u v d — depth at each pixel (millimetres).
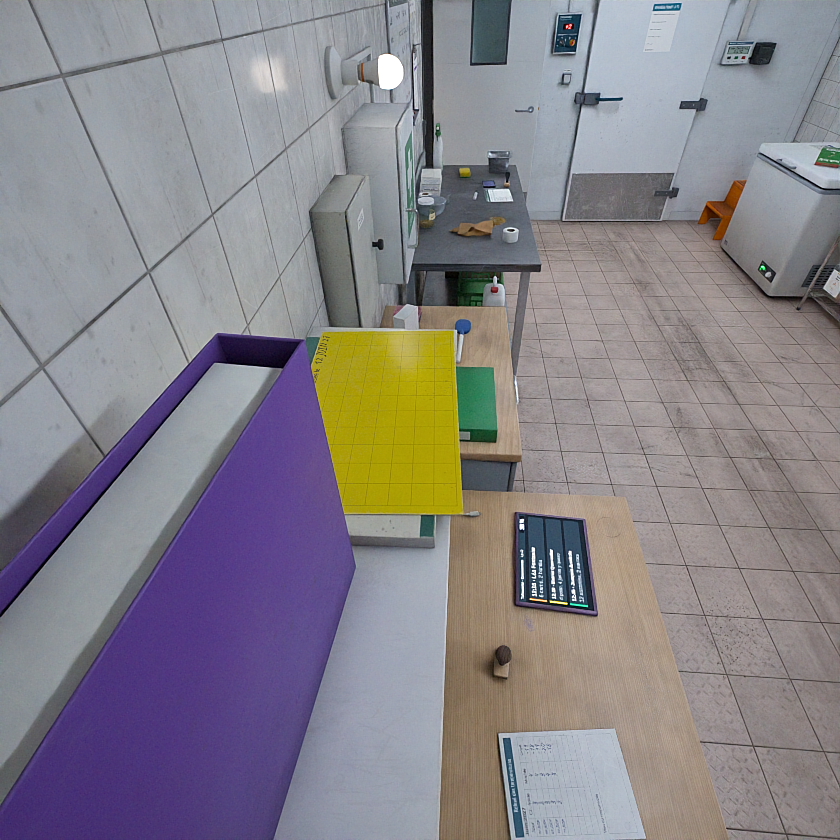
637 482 2302
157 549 228
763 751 1492
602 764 806
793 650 1712
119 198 407
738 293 3645
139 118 428
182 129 494
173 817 239
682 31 3755
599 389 2833
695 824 751
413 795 398
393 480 622
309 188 908
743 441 2486
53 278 343
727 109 4131
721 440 2496
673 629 1778
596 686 901
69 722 170
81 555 226
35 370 332
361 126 1131
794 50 3833
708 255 4156
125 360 420
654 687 897
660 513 2166
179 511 244
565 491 2273
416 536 560
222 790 287
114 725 192
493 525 1175
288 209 802
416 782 404
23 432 323
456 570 1087
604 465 2388
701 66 3893
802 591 1875
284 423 323
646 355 3077
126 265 418
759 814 1380
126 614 194
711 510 2170
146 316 447
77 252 364
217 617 262
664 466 2373
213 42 550
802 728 1535
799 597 1857
